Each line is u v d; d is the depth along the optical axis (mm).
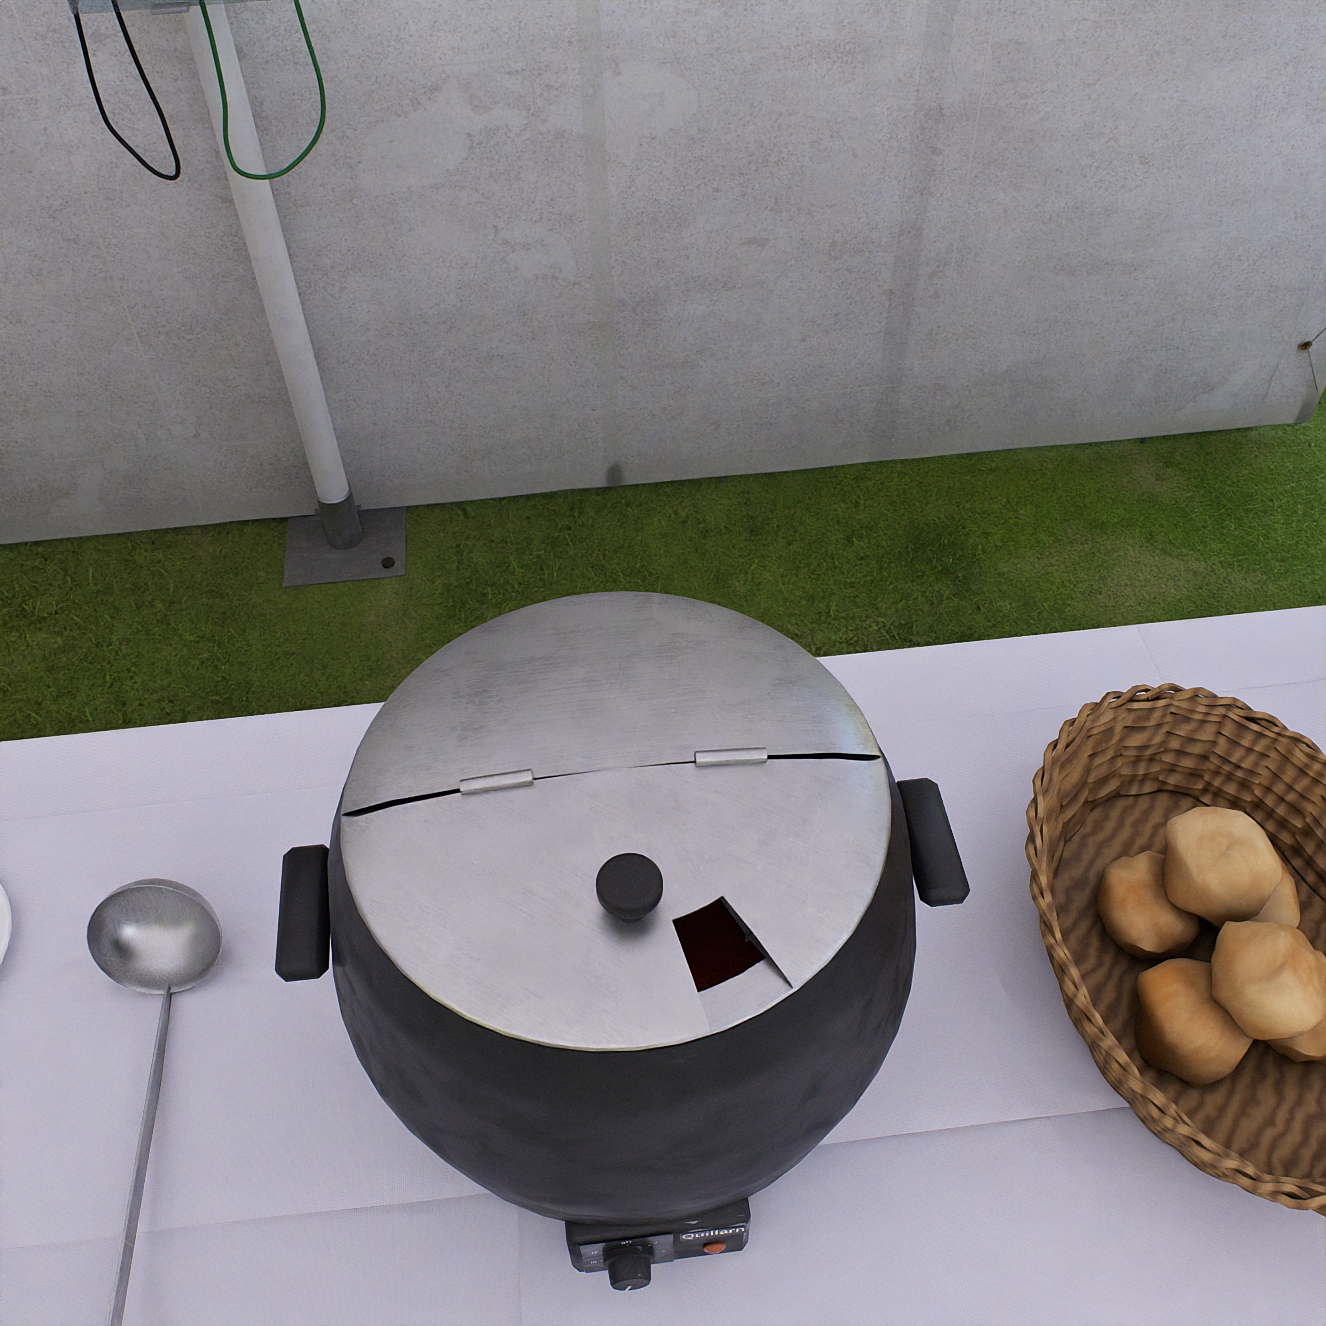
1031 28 1752
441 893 615
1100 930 887
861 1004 635
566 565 2185
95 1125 814
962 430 2275
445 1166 796
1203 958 872
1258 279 2107
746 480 2313
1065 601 2119
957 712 1013
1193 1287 746
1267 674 1034
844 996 619
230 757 995
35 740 1008
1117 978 864
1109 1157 794
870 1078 689
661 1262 745
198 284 1888
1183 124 1878
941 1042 843
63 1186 790
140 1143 785
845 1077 658
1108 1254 758
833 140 1833
